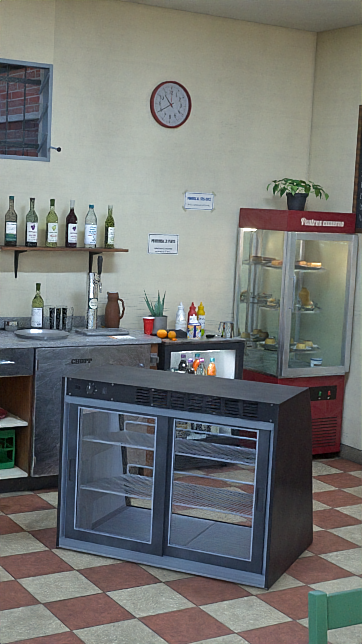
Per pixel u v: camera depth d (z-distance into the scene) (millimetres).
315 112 7301
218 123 6941
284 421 4585
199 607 4363
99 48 6416
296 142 7300
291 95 7225
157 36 6616
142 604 4364
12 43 6119
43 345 5795
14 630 4041
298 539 5006
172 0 6364
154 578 4670
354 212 6934
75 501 4942
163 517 4762
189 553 4749
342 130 7049
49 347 5838
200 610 4329
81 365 5937
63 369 5880
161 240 6825
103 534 4897
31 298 6394
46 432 5875
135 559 4836
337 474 6662
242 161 7082
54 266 6447
